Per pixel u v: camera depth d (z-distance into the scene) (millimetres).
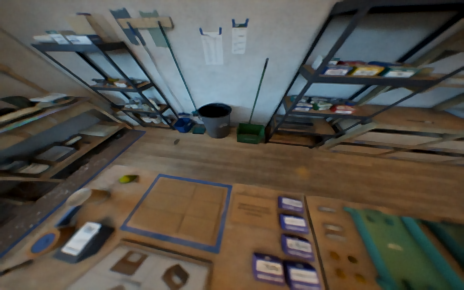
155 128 2206
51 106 1265
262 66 1099
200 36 954
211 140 1939
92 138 1715
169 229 475
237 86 1353
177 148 1816
